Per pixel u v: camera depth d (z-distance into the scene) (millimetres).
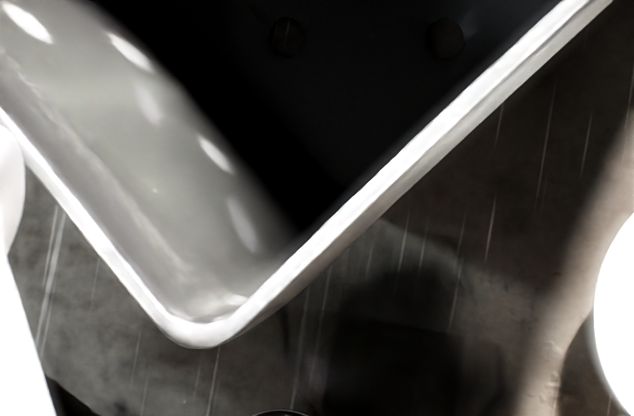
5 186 180
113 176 322
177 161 362
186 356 451
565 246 423
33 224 469
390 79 438
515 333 425
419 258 434
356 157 439
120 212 307
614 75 424
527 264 426
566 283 422
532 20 428
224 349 448
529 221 427
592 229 422
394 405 431
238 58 452
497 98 281
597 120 424
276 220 387
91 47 377
